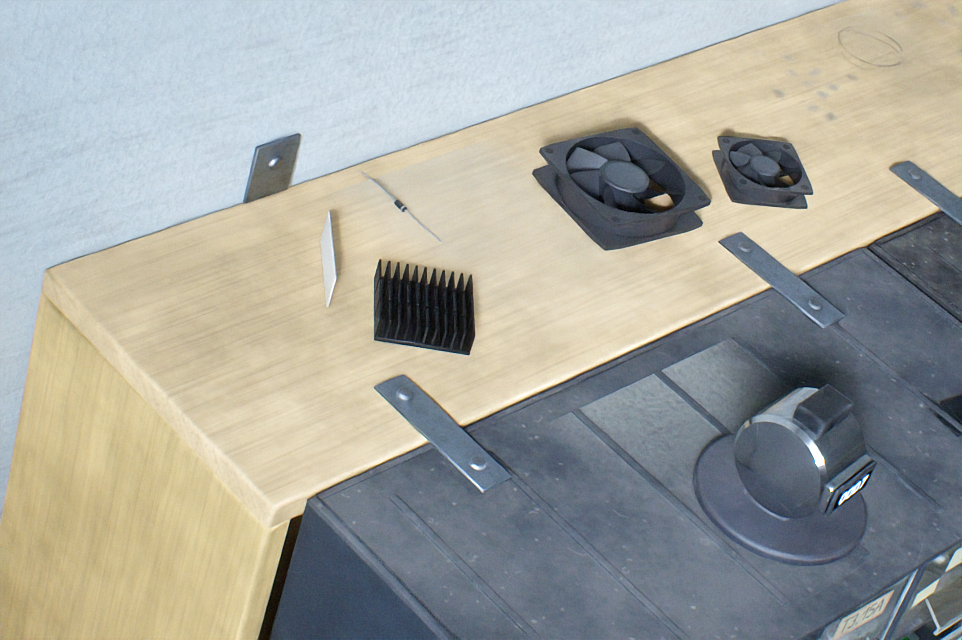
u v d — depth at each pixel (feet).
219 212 3.279
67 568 3.234
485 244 3.378
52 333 3.109
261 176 3.298
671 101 3.819
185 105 3.110
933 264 3.634
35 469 3.230
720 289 3.437
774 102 3.899
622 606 2.857
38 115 2.917
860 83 4.022
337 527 2.841
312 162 3.389
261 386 3.010
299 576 2.917
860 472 2.999
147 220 3.195
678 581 2.918
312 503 2.864
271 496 2.854
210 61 3.094
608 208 3.441
